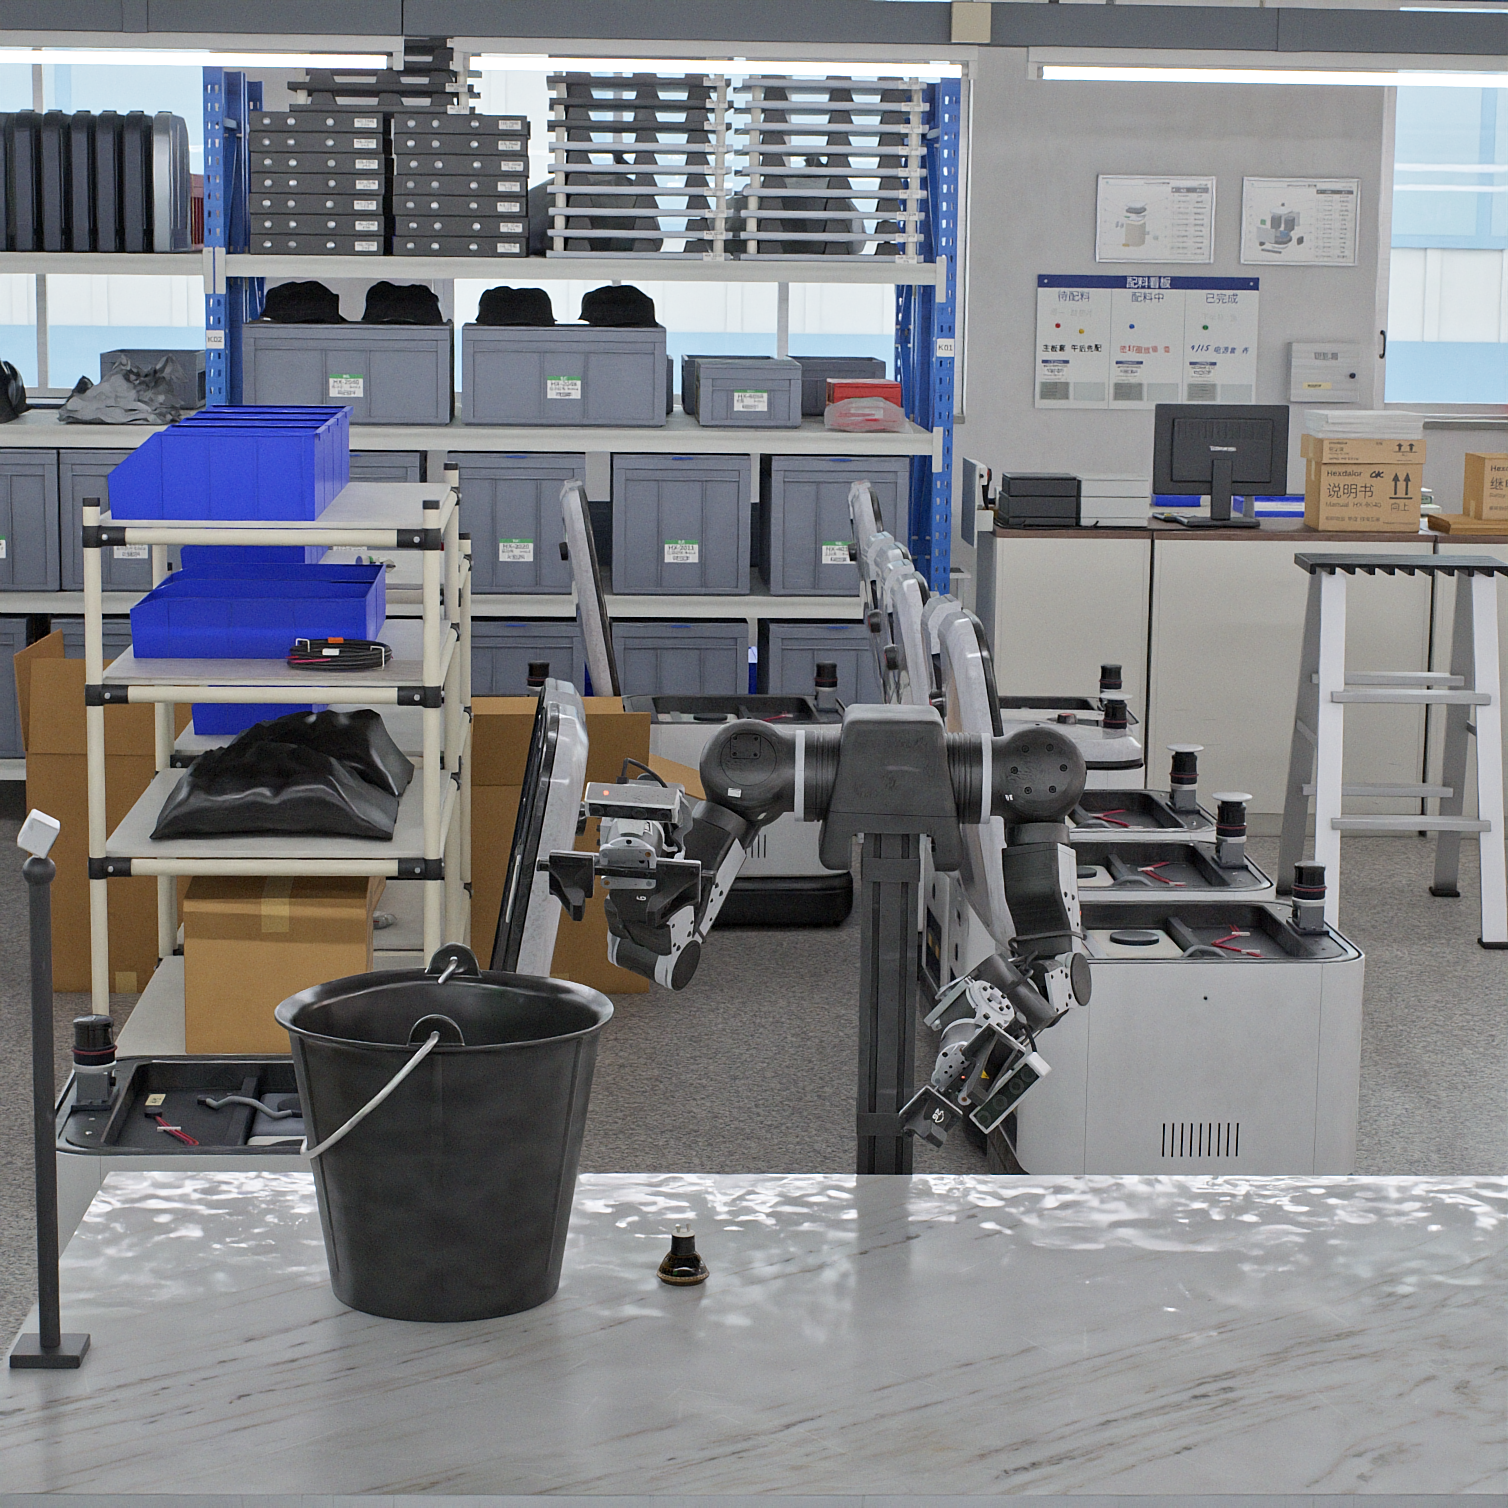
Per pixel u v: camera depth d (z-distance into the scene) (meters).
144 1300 3.004
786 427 9.752
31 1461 2.609
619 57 9.377
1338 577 8.357
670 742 8.230
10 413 9.514
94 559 5.566
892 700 6.926
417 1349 2.884
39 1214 2.822
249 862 5.666
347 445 6.405
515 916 4.354
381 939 6.775
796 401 9.730
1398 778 9.733
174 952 6.683
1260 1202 3.358
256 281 10.656
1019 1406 2.764
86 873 7.524
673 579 9.620
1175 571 9.598
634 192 9.441
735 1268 3.122
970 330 12.386
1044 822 3.502
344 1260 2.979
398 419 9.629
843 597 9.654
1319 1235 3.249
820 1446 2.667
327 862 5.674
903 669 6.235
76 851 7.516
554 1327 2.947
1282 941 5.933
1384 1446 2.682
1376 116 12.343
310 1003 3.070
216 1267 3.103
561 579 9.603
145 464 5.580
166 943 6.600
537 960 4.369
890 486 9.613
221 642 5.890
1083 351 12.410
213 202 9.368
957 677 5.526
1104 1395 2.793
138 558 9.524
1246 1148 5.660
